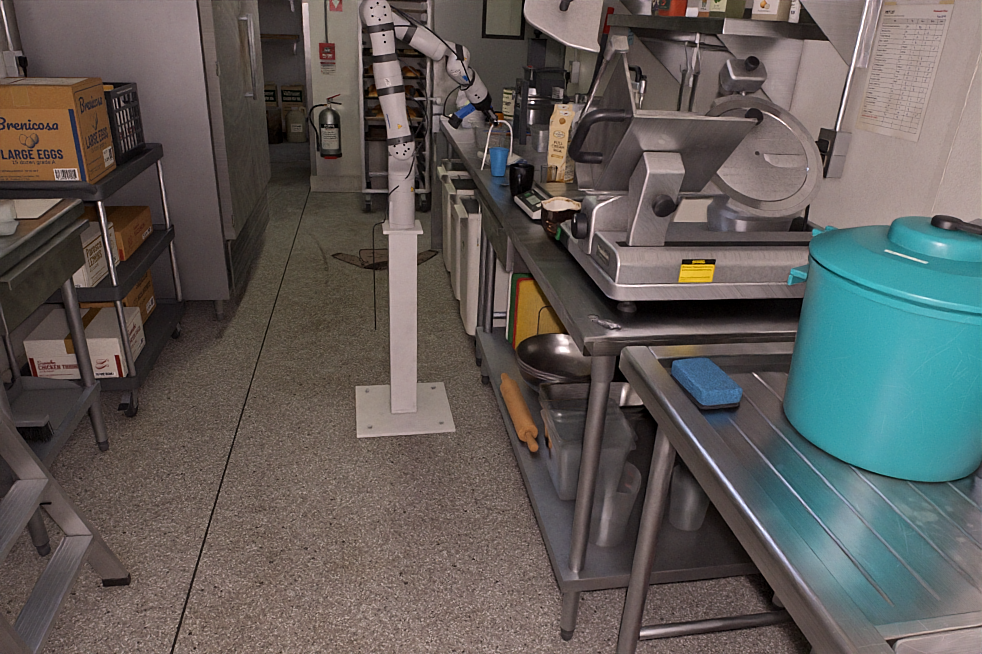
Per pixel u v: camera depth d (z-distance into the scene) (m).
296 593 1.881
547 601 1.899
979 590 0.786
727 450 0.994
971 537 0.869
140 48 2.854
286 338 3.316
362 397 2.825
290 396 2.829
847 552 0.836
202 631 1.748
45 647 1.673
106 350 2.529
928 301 0.860
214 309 3.586
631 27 2.410
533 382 2.354
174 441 2.500
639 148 1.322
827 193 1.779
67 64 2.833
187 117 3.000
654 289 1.414
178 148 3.049
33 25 2.752
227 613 1.805
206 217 3.198
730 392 1.134
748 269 1.430
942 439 0.939
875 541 0.860
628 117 1.254
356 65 5.577
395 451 2.513
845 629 0.702
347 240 4.742
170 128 3.008
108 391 2.792
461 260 3.274
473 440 2.602
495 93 4.234
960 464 0.967
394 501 2.258
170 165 3.074
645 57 2.927
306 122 8.159
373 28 2.115
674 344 1.366
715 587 1.973
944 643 0.717
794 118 1.623
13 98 2.141
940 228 0.958
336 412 2.735
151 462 2.379
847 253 0.969
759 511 0.871
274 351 3.186
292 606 1.839
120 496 2.207
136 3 2.782
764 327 1.409
